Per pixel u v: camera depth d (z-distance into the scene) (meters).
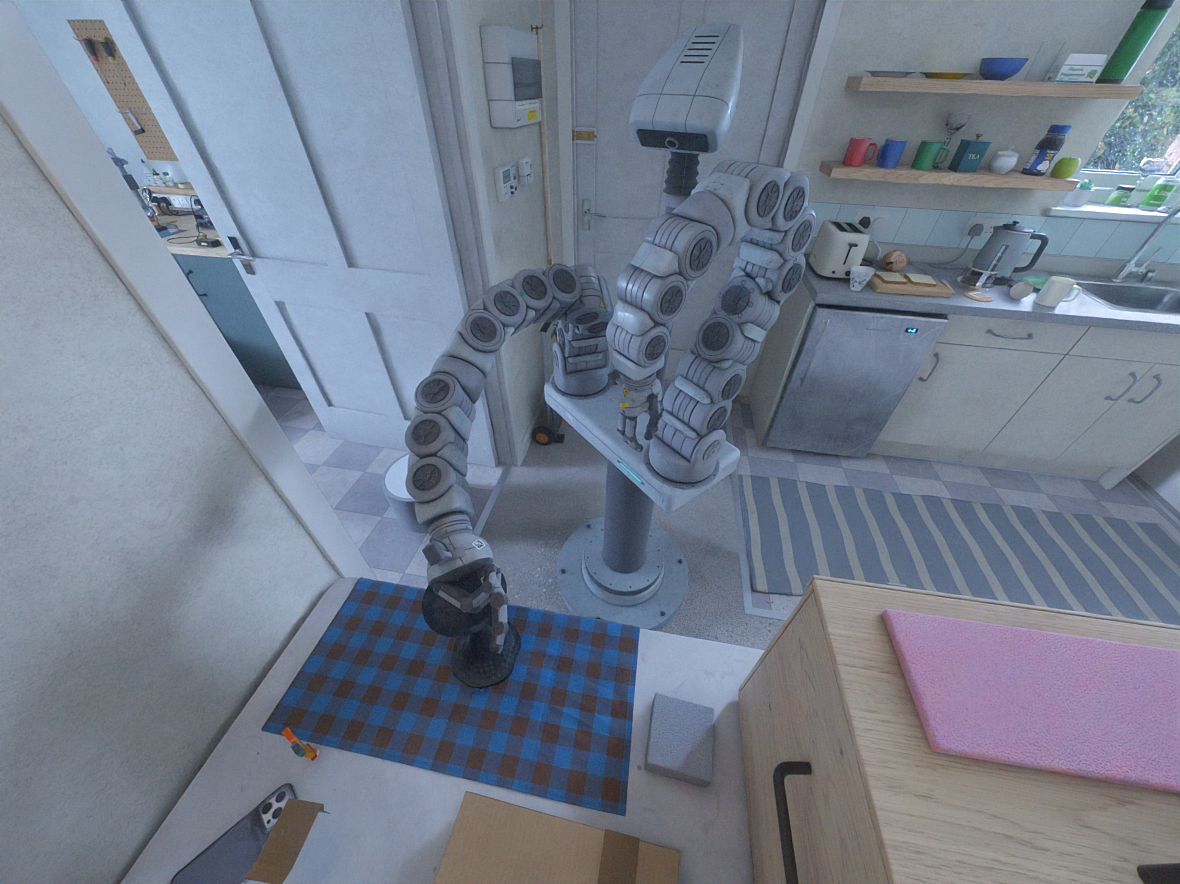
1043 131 1.696
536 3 1.664
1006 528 1.946
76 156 0.439
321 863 0.577
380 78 1.184
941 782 0.353
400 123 1.235
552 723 0.708
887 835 0.327
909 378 1.902
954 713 0.382
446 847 0.548
